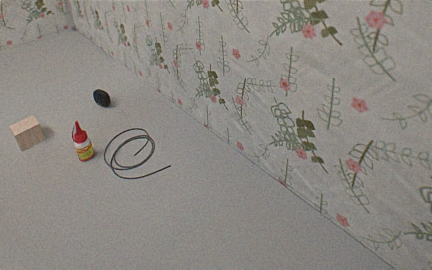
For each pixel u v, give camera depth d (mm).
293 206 486
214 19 533
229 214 477
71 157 611
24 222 480
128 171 569
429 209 334
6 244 447
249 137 561
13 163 602
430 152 314
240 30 488
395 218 371
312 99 415
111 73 950
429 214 335
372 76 337
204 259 416
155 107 763
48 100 817
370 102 349
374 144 362
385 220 383
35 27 1262
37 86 892
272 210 481
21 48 1184
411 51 298
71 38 1265
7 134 688
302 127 447
